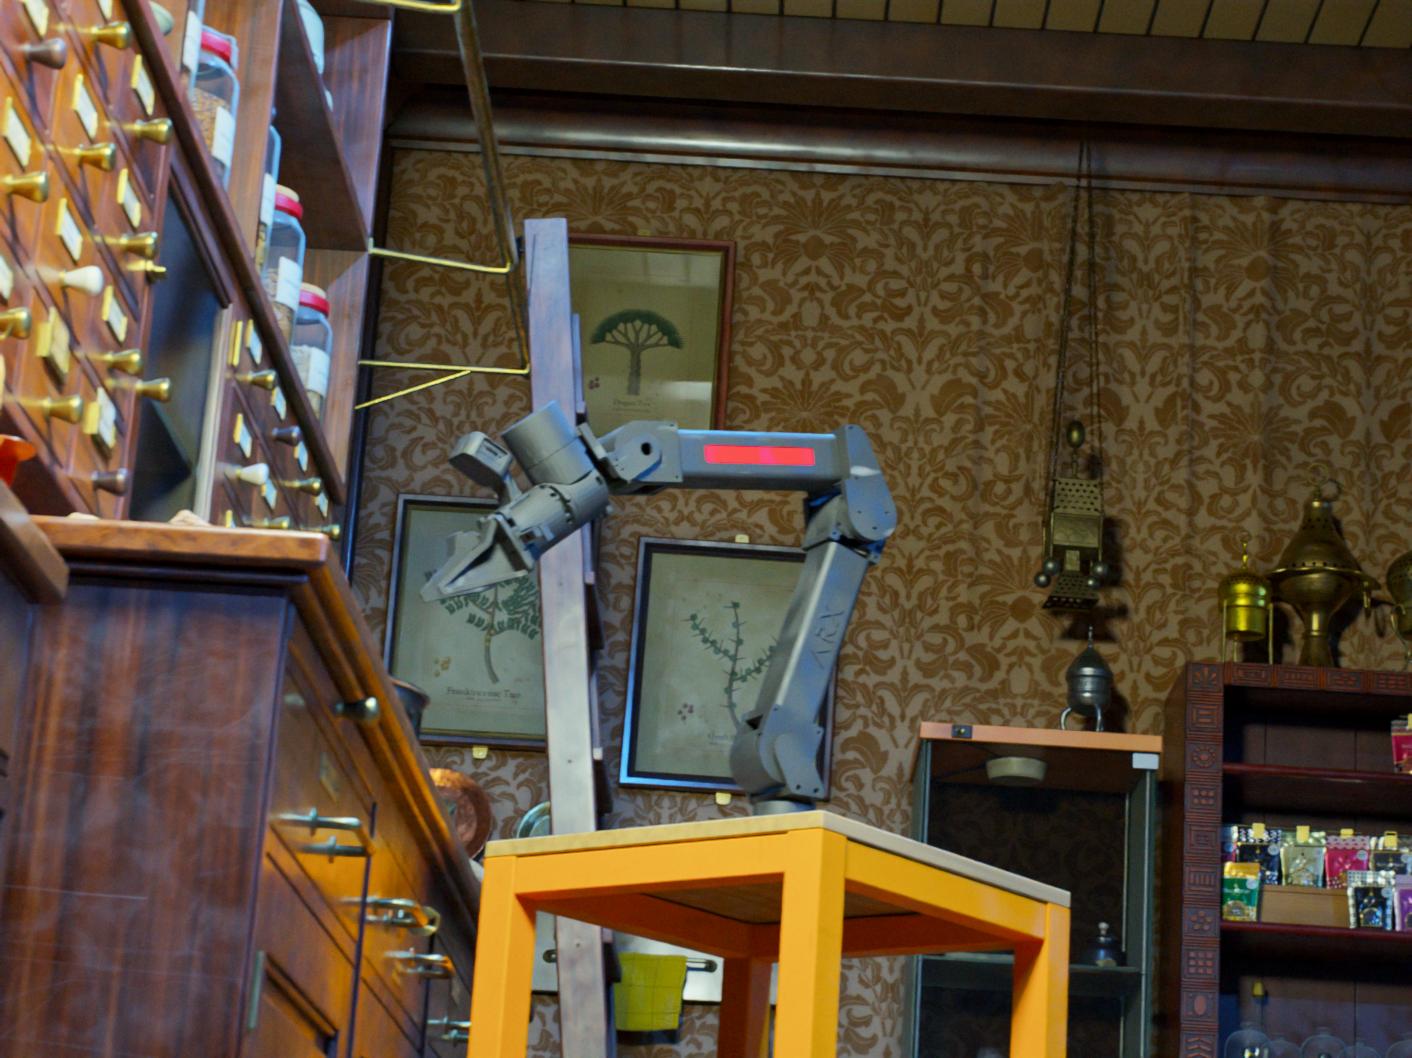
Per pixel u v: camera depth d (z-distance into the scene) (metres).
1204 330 6.193
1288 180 6.252
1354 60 5.840
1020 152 6.258
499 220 4.176
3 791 1.897
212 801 1.967
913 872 2.827
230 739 1.979
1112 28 5.840
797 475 3.073
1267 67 5.836
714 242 6.206
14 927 1.944
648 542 6.031
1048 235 6.228
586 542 4.646
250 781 1.971
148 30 2.838
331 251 4.317
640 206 6.263
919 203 6.267
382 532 6.067
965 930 3.051
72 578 2.008
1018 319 6.198
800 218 6.257
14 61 2.421
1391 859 5.701
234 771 1.973
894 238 6.245
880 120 6.238
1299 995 5.798
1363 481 6.091
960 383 6.151
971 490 6.075
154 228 2.971
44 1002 1.931
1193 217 6.253
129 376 2.897
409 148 6.288
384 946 2.637
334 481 4.133
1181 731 5.688
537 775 5.931
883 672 5.992
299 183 4.097
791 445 3.077
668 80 5.880
